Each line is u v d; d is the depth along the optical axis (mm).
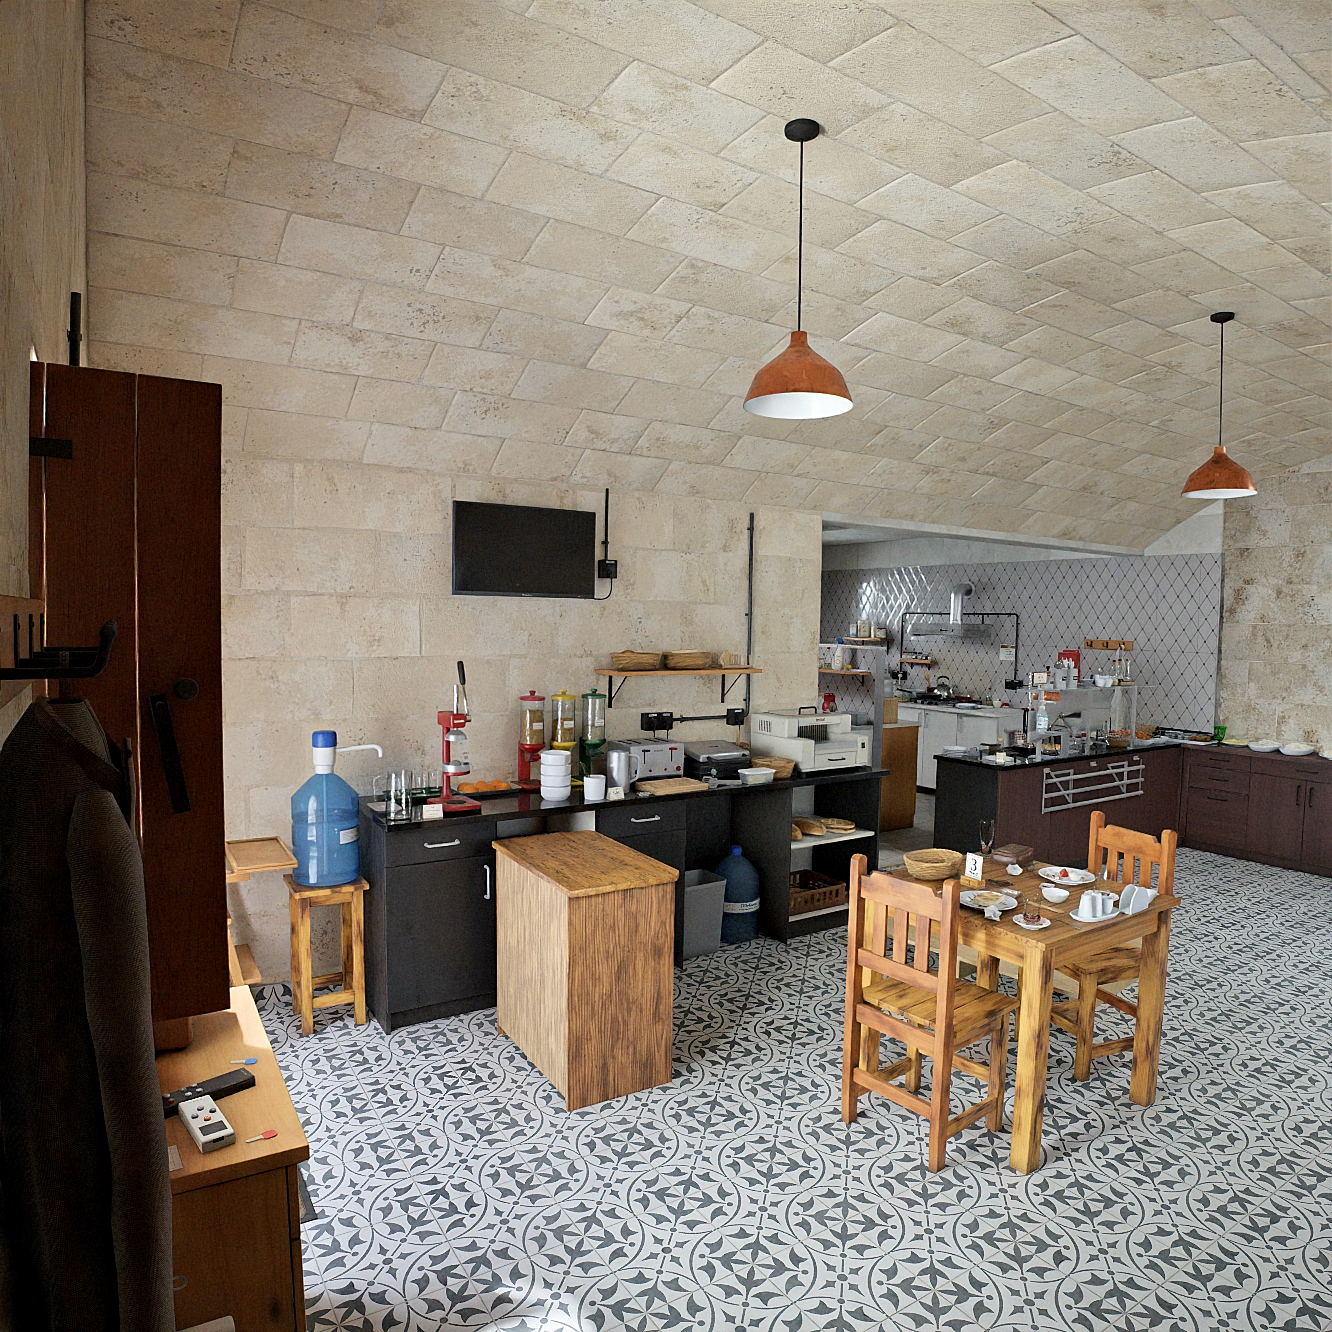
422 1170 2627
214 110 2164
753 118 2318
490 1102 3028
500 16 1907
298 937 3636
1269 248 2898
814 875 5125
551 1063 3090
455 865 3596
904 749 7200
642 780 4321
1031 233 2962
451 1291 2131
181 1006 1218
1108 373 4375
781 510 5126
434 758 4098
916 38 1907
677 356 3715
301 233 2688
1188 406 4924
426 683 4058
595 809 3890
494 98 2214
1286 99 1883
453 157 2447
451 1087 3119
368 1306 2066
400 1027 3572
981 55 1946
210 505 1206
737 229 2923
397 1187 2539
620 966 3059
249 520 3611
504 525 4116
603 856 3341
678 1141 2819
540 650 4358
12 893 613
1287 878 5824
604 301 3280
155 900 1193
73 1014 604
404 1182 2564
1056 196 2678
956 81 2075
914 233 2986
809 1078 3233
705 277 3209
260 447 3583
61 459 1101
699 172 2594
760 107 2267
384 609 3935
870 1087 2863
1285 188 2395
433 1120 2903
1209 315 3663
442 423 3779
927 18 1823
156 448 1163
